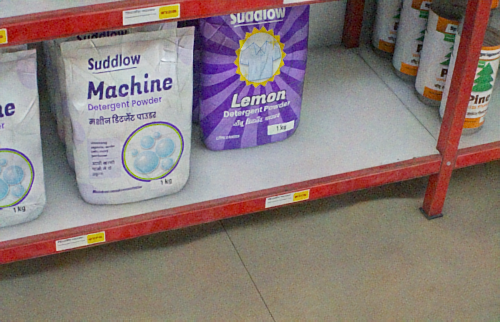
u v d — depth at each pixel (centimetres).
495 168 169.2
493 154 152.2
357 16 170.5
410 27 159.1
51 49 131.9
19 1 107.7
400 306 138.5
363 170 143.2
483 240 152.1
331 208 156.9
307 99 158.9
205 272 142.3
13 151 120.1
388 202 159.1
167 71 123.8
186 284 139.9
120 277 140.2
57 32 106.9
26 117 118.8
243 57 135.6
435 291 141.6
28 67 116.7
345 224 153.6
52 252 128.1
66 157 141.4
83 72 120.2
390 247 149.5
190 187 137.2
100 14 107.7
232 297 138.2
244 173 140.8
